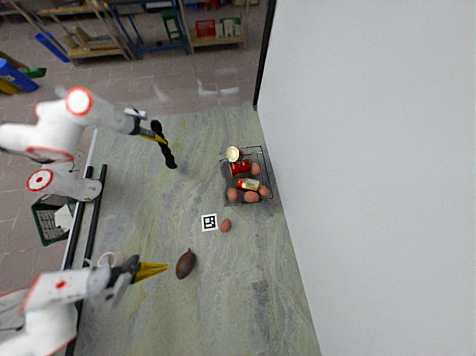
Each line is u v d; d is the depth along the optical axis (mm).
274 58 615
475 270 165
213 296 640
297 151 532
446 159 175
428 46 176
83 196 724
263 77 788
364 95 261
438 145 179
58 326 345
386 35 216
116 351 577
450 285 186
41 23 3024
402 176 221
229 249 706
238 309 624
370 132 260
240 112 1012
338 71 308
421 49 182
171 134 947
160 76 2449
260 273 671
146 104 2227
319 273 501
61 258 1486
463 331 181
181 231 736
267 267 679
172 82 2398
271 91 702
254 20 3059
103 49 2405
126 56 2518
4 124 314
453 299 186
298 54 441
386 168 242
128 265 445
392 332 272
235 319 612
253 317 614
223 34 2575
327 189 397
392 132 226
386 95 227
